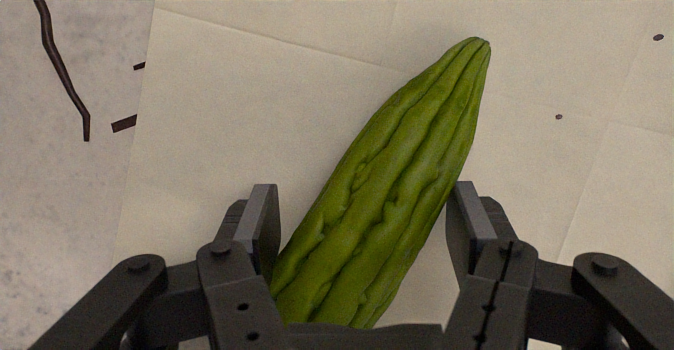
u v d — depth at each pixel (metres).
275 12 0.177
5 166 0.194
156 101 0.186
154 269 0.132
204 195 0.192
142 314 0.131
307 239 0.160
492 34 0.176
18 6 0.182
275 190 0.175
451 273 0.194
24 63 0.186
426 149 0.154
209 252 0.137
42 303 0.205
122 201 0.195
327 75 0.181
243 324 0.104
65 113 0.189
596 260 0.125
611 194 0.185
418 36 0.177
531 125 0.181
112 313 0.118
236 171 0.190
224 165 0.190
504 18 0.174
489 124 0.182
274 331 0.102
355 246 0.155
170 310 0.133
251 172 0.190
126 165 0.192
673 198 0.184
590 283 0.121
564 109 0.180
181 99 0.185
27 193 0.196
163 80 0.184
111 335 0.114
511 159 0.184
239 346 0.099
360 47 0.179
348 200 0.159
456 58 0.162
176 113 0.186
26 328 0.208
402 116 0.159
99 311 0.118
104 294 0.124
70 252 0.200
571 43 0.175
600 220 0.187
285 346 0.098
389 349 0.105
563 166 0.184
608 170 0.183
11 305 0.206
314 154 0.187
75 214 0.197
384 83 0.181
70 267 0.202
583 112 0.180
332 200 0.159
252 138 0.187
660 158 0.182
